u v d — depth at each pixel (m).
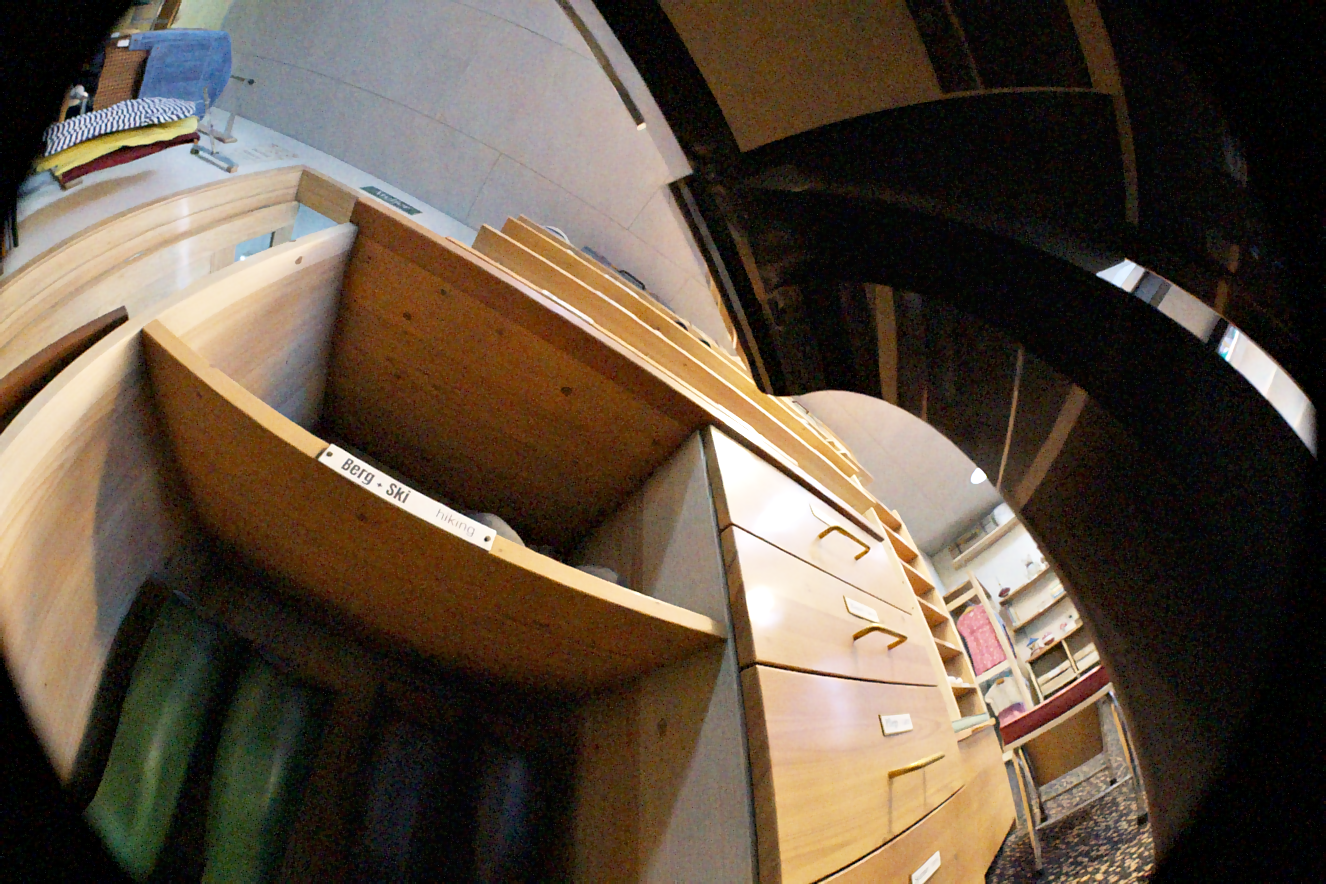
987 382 0.063
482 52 1.131
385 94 1.184
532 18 1.039
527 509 0.696
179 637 0.154
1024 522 0.060
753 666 0.285
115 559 0.117
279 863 0.096
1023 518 0.061
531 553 0.259
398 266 0.416
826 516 0.618
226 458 0.192
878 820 0.210
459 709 0.357
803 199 0.094
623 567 0.553
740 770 0.223
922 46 0.055
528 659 0.361
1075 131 0.052
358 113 1.218
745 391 1.501
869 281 0.089
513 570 0.248
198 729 0.130
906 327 0.085
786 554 0.441
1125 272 1.350
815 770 0.228
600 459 0.617
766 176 0.091
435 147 1.424
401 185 1.526
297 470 0.196
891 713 0.343
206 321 0.194
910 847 0.193
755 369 0.141
